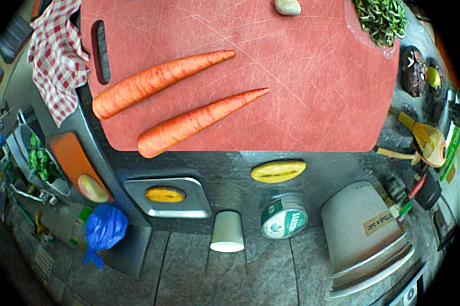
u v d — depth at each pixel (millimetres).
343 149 185
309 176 239
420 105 109
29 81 120
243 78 143
